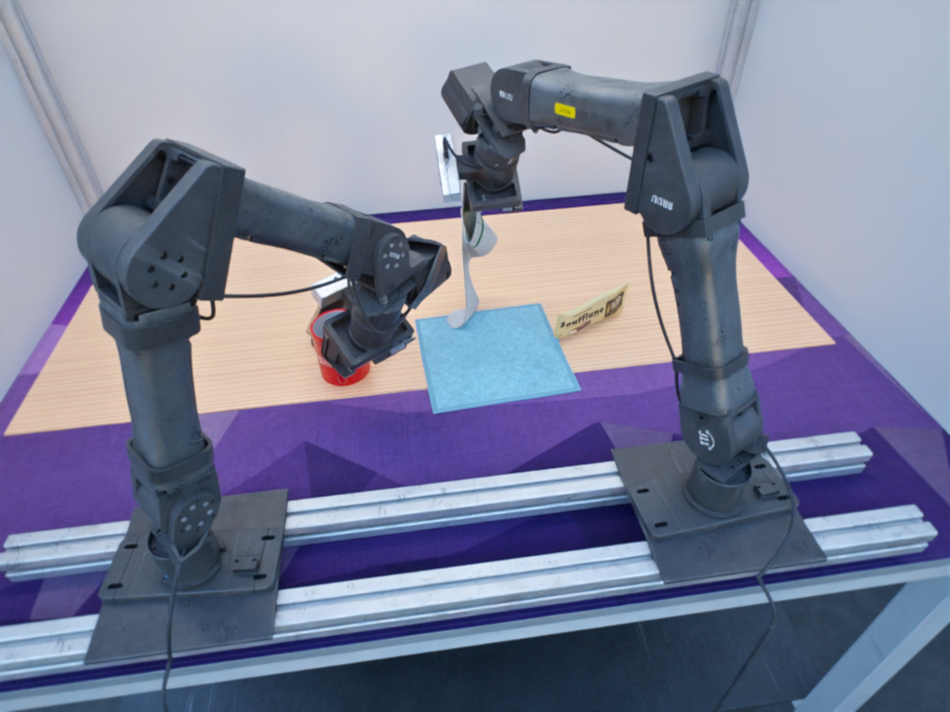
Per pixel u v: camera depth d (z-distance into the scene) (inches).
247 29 44.38
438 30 46.06
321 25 44.84
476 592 25.78
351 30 45.30
